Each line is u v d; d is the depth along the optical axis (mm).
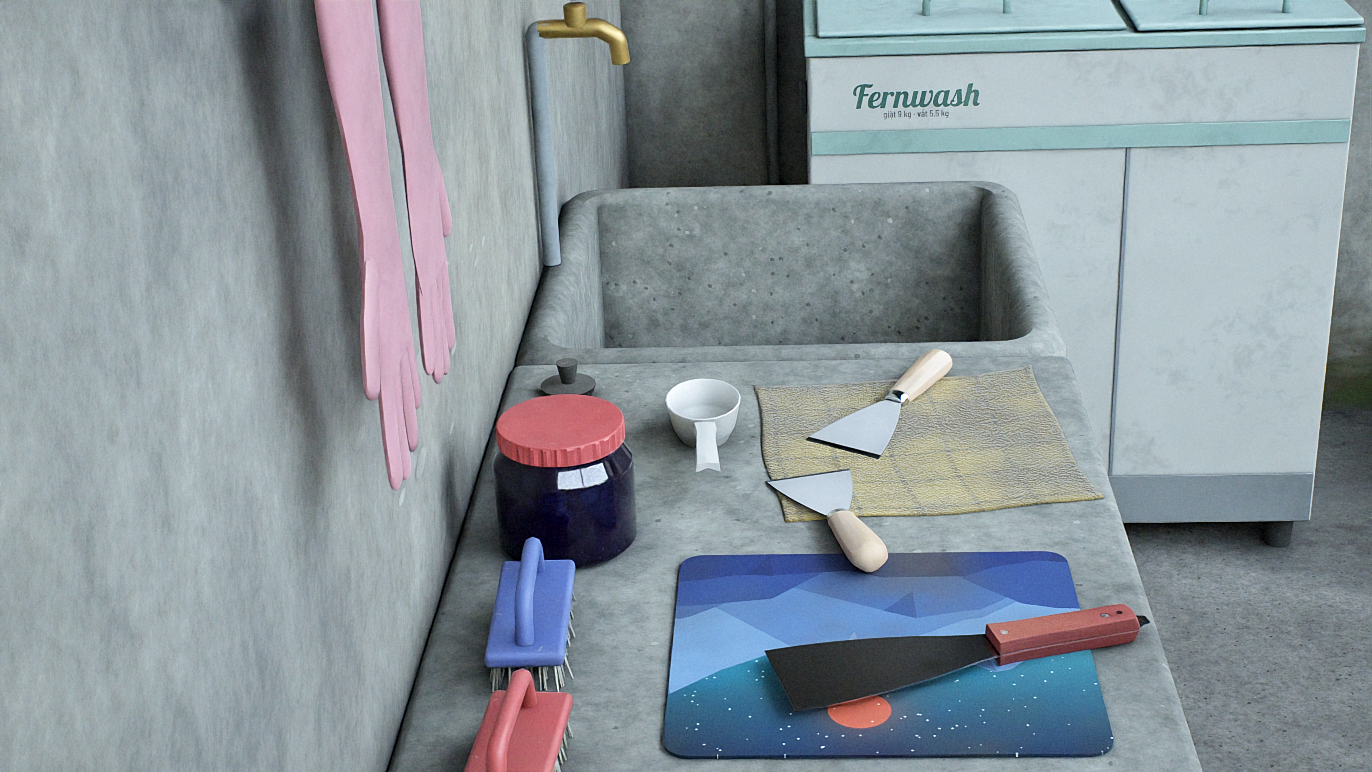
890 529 1697
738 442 1862
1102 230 2990
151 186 926
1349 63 2866
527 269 2200
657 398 1959
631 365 2035
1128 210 2975
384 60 1216
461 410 1758
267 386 1121
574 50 2704
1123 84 2894
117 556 872
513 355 2082
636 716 1455
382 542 1420
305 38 1222
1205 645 2971
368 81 1117
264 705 1104
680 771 1391
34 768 774
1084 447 1824
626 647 1542
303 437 1200
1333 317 3603
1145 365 3080
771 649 1505
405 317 1206
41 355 788
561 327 2160
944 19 2940
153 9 933
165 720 933
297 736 1174
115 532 870
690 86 3478
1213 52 2868
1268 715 2800
